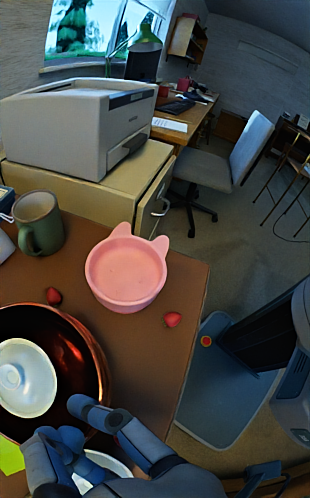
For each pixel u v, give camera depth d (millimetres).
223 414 559
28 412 131
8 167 462
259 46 1692
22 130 357
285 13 579
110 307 265
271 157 3126
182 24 985
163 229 1399
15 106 301
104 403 145
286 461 510
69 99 285
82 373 220
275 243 1582
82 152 380
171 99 1187
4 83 329
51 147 385
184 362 265
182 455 588
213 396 601
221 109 2764
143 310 303
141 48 498
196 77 2588
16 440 92
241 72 2266
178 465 56
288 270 1420
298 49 1402
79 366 225
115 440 164
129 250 331
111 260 317
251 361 643
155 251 307
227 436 500
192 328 300
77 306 283
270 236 1624
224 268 1298
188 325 302
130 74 737
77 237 360
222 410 569
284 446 595
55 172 457
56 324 231
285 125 2429
